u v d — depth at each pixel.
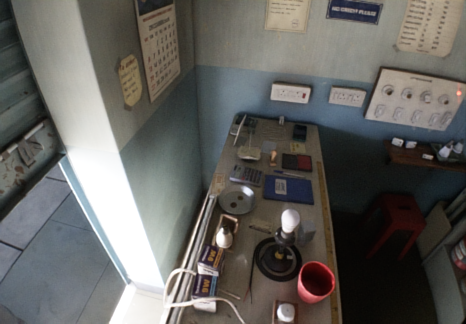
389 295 1.541
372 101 1.325
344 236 1.920
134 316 1.439
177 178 1.416
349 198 1.854
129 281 1.598
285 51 1.306
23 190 0.708
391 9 1.072
